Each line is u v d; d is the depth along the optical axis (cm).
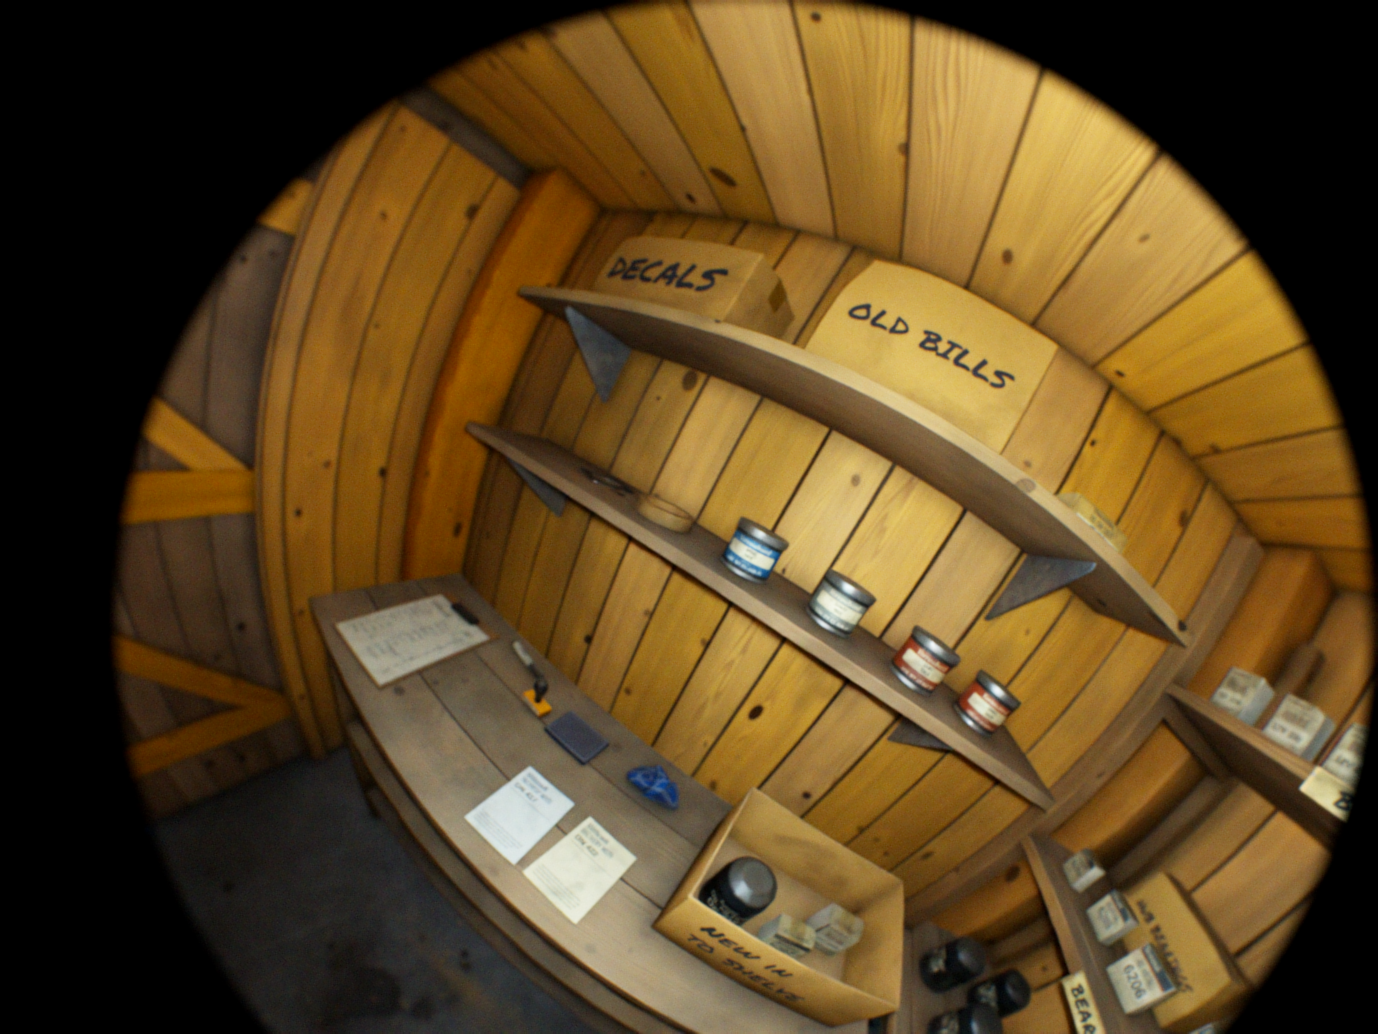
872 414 41.3
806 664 72.5
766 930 43.7
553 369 76.1
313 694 70.7
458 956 62.5
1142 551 44.6
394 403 59.5
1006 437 34.3
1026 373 31.1
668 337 49.2
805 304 55.1
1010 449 50.5
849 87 15.3
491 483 91.5
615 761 64.0
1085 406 42.8
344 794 75.8
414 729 44.0
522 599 96.4
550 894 37.0
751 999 35.3
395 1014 38.2
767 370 45.6
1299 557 21.5
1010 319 29.7
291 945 32.0
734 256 37.8
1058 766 58.5
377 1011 35.7
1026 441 49.0
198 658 32.8
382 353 48.7
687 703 84.4
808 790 79.3
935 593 61.2
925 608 62.4
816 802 80.1
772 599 50.4
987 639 59.4
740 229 53.4
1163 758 41.2
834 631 51.1
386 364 51.3
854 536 63.8
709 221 54.4
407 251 36.8
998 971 52.3
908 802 71.8
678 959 37.3
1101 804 50.4
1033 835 44.2
